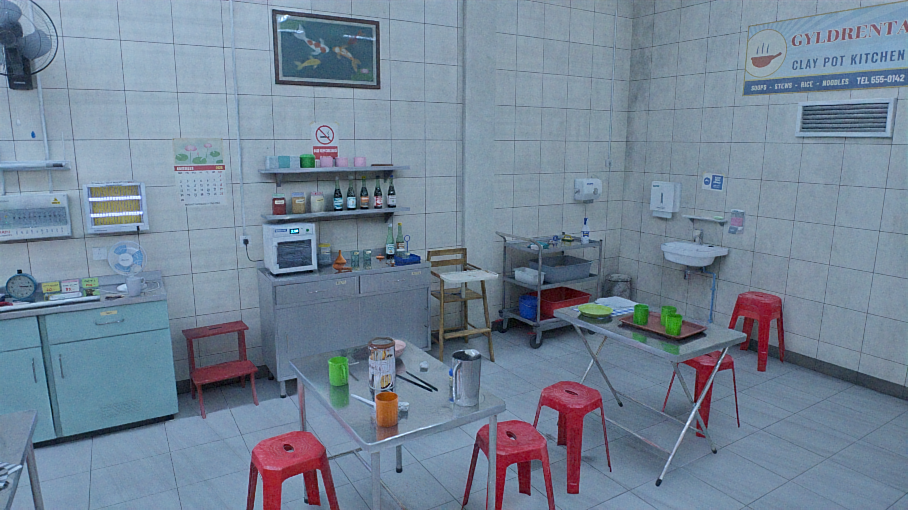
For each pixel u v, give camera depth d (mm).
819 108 4134
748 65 4596
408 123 4501
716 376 4283
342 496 2815
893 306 3863
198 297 3897
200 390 3613
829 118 4095
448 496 2822
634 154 5717
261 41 3829
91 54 3339
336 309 3978
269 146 3976
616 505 2748
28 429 1950
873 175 3894
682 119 5193
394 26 4303
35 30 2981
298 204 4008
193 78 3651
